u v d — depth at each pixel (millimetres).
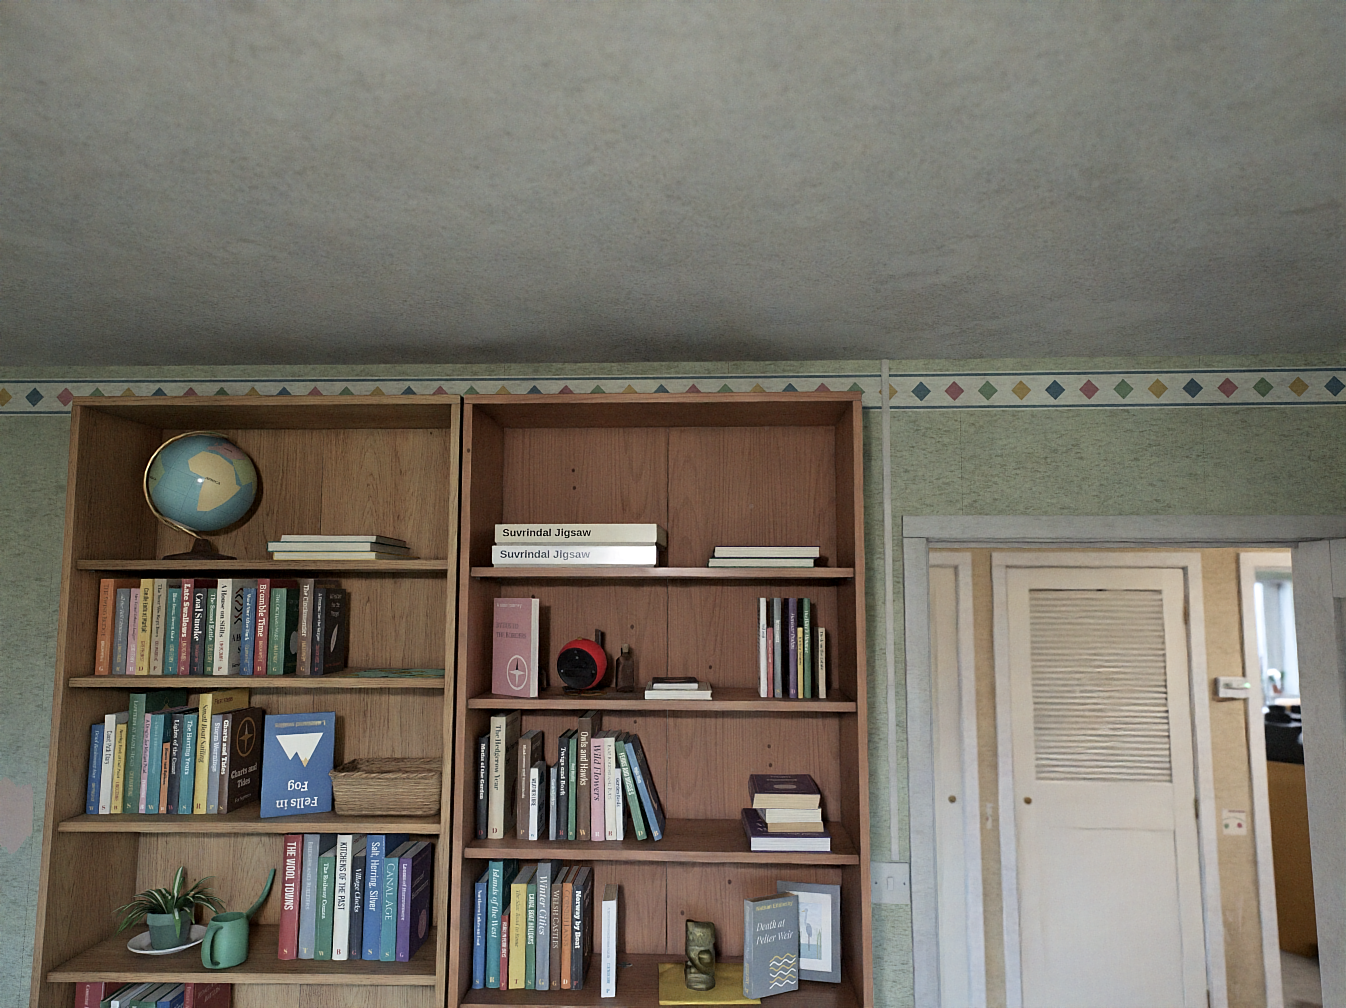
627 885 2082
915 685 2106
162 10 895
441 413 2014
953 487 2155
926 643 2116
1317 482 2116
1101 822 3984
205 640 1981
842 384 2190
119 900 2080
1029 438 2157
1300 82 1018
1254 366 2146
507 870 1957
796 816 1851
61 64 989
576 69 984
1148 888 3959
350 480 2197
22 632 2236
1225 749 3984
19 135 1142
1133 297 1735
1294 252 1514
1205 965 3914
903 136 1126
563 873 1978
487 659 2028
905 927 2074
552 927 1889
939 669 4074
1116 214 1359
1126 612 4070
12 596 2246
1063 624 4078
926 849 2075
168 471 1972
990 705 4047
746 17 896
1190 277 1628
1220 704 4001
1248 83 1018
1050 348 2091
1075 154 1174
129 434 2107
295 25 914
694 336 1994
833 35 925
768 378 2200
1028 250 1497
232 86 1024
